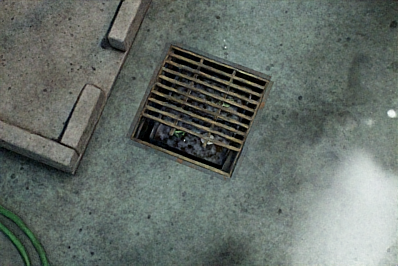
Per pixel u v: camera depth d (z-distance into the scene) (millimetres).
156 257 2453
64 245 2474
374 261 2423
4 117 2545
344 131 2519
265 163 2506
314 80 2561
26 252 2462
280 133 2526
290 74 2569
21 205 2508
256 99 2649
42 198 2511
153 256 2455
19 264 2466
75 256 2465
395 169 2485
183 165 2516
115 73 2563
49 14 2619
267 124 2535
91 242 2472
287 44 2593
